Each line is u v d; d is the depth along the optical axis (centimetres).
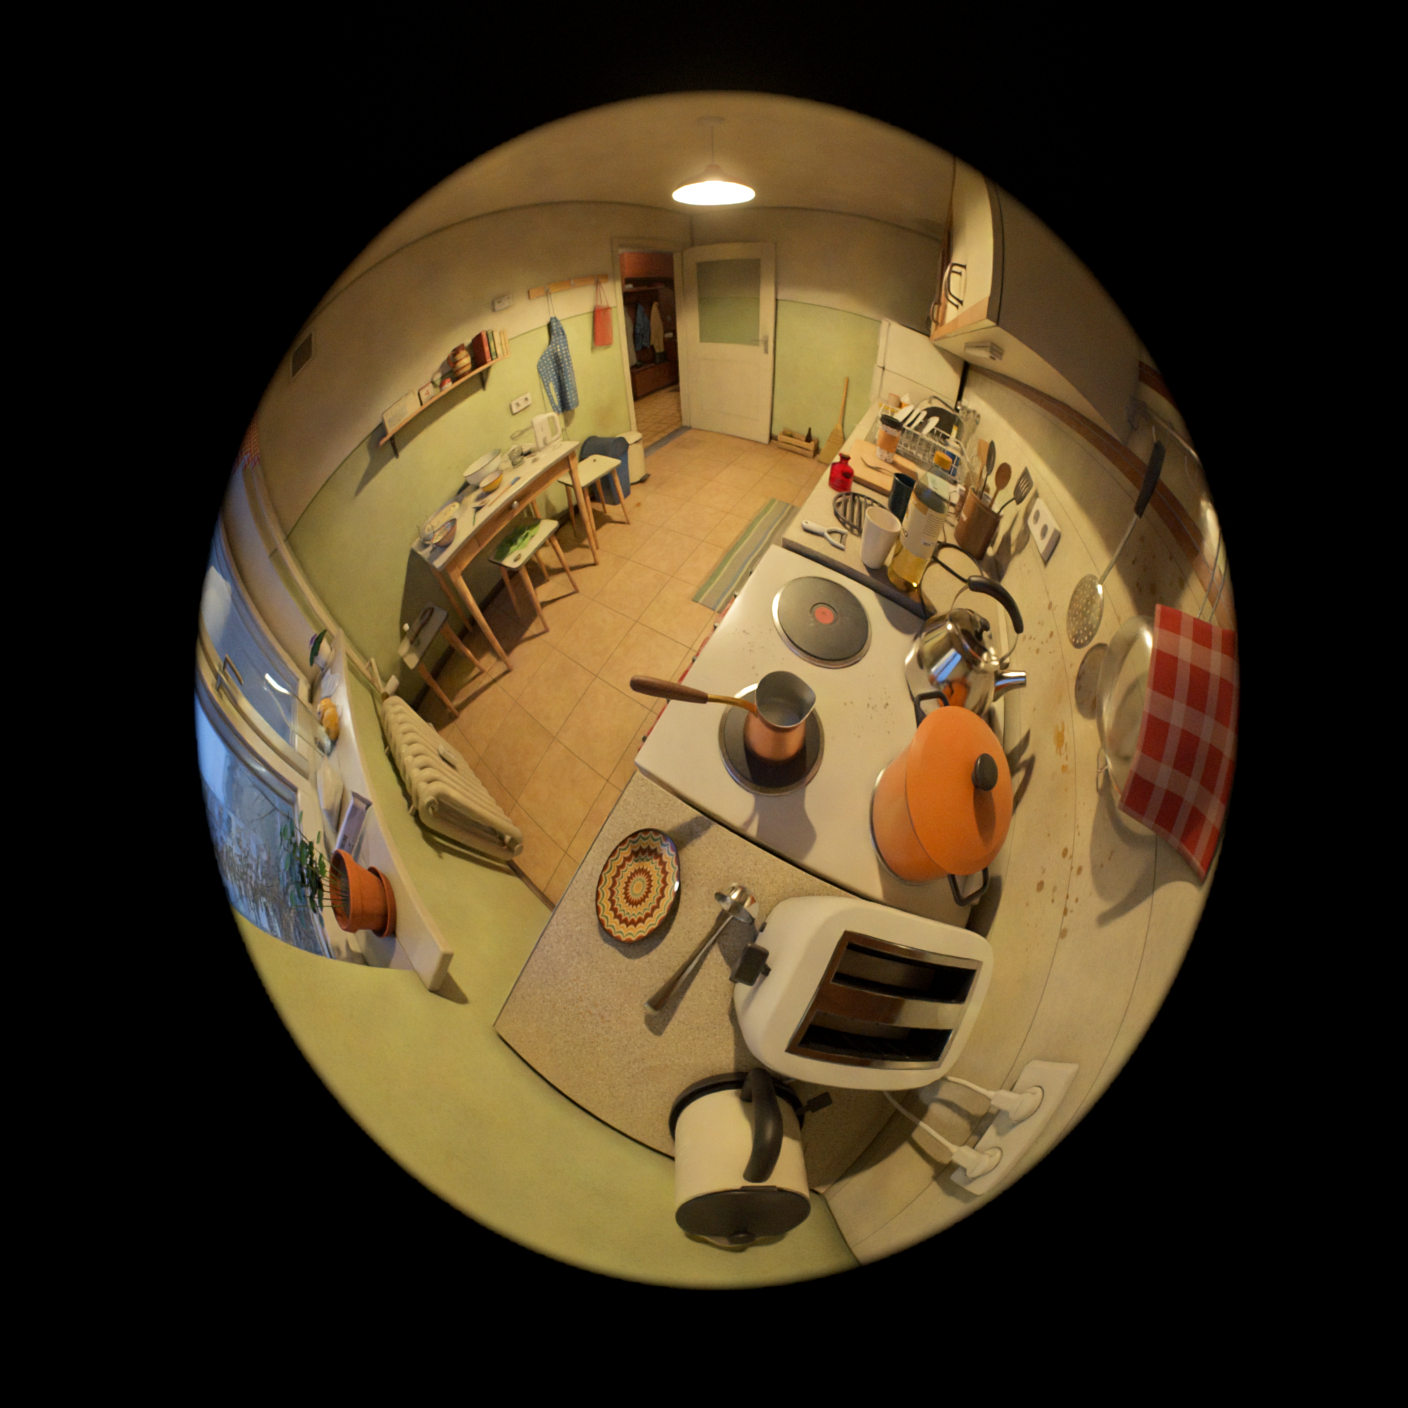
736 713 51.3
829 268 117.3
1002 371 46.7
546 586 189.4
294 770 21.4
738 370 228.5
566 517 220.4
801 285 142.5
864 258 94.3
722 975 33.2
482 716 147.5
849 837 42.7
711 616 172.5
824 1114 20.0
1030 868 25.9
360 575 83.7
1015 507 56.0
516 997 28.7
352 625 86.8
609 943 34.8
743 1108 18.2
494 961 44.4
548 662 161.9
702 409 280.0
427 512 113.6
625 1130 18.7
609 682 155.5
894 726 50.4
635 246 104.1
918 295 98.5
